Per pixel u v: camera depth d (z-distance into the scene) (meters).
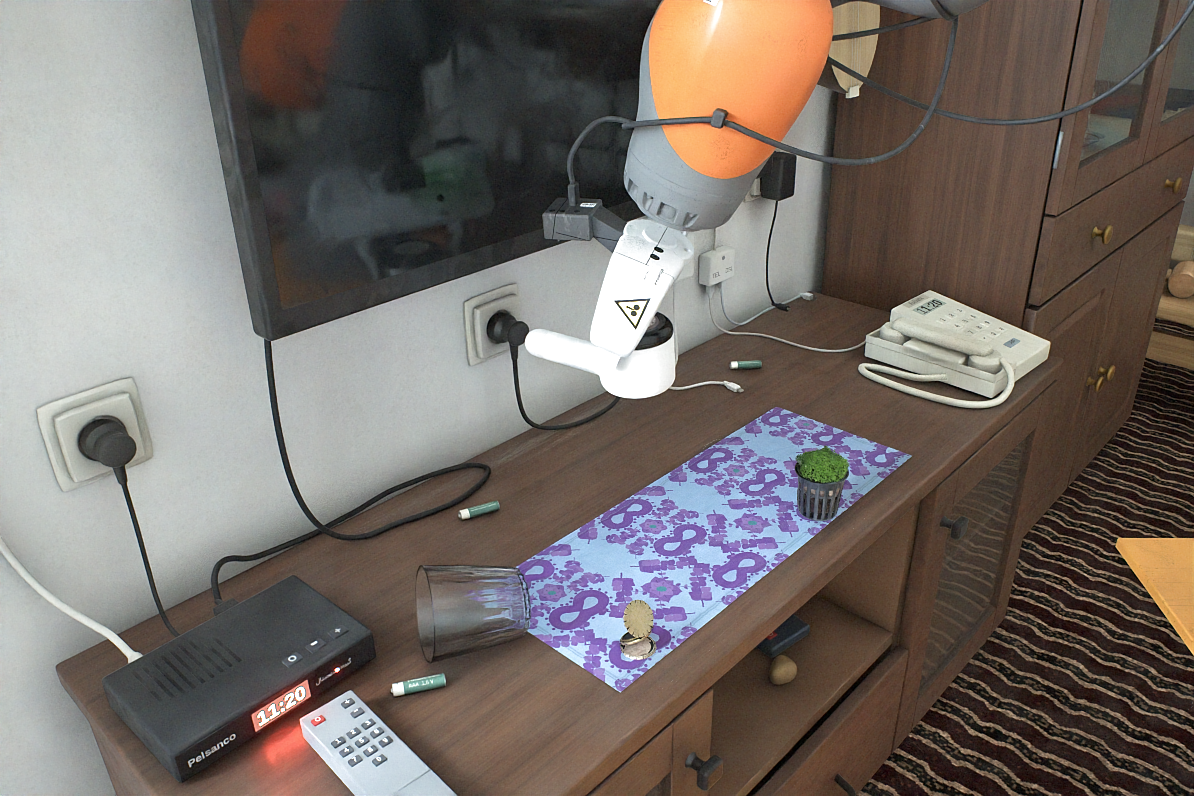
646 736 0.743
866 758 1.190
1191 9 0.647
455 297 1.050
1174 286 2.097
